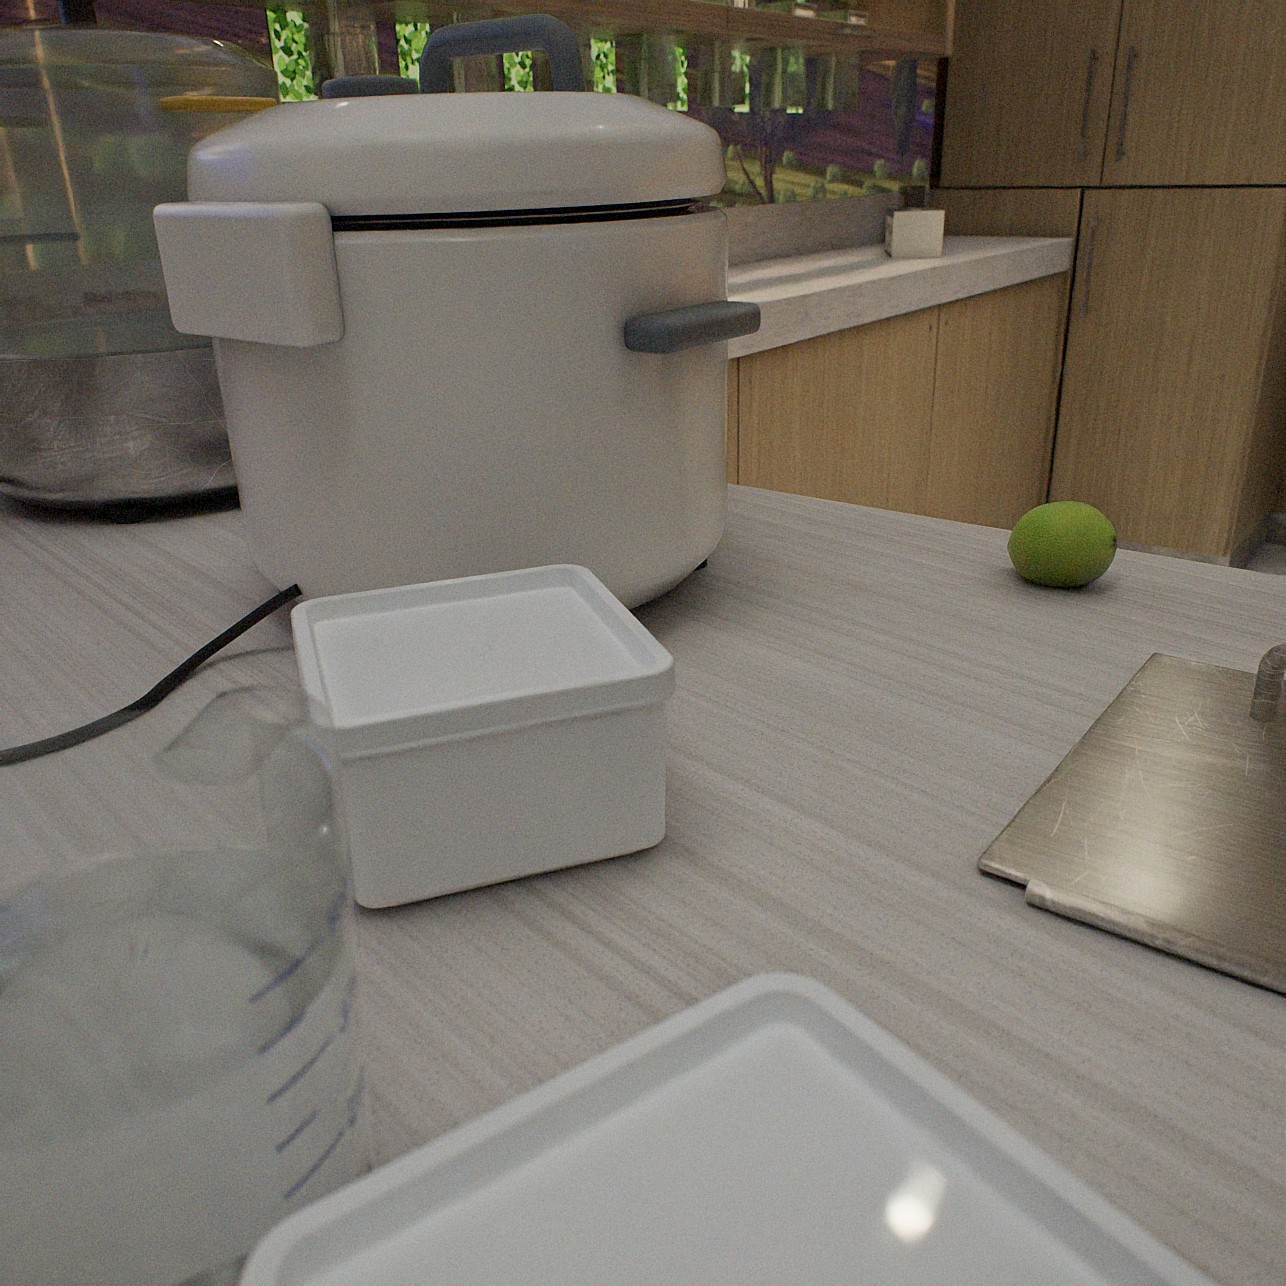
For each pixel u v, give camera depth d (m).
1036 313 2.938
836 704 0.504
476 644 0.408
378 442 0.504
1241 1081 0.296
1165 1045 0.308
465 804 0.362
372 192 0.462
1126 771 0.431
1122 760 0.439
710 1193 0.190
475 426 0.499
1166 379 2.974
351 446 0.508
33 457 0.770
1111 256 2.957
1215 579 0.635
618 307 0.503
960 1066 0.303
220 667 0.559
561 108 0.488
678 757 0.463
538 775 0.367
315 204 0.464
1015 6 2.902
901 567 0.667
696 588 0.643
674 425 0.547
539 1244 0.182
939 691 0.513
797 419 2.084
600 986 0.336
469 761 0.356
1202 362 2.909
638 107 0.519
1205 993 0.327
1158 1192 0.265
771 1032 0.225
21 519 0.808
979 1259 0.178
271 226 0.457
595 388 0.510
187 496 0.796
